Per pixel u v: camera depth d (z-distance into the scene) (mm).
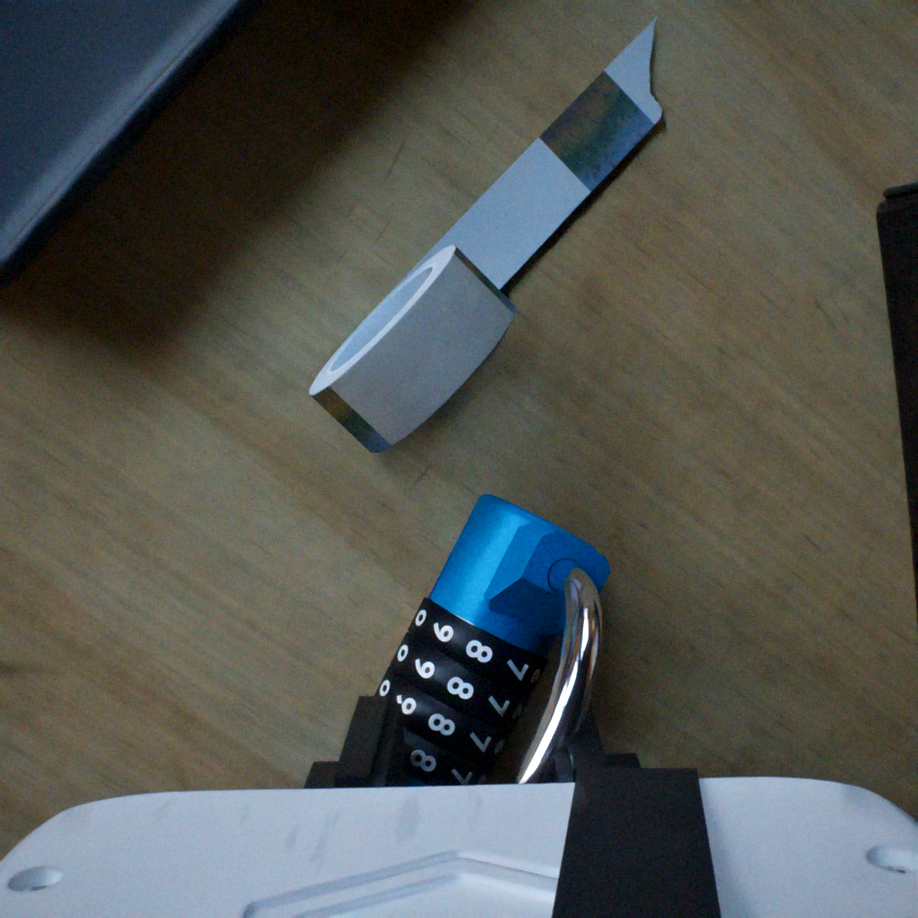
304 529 232
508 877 109
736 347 253
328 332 230
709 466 254
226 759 230
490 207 236
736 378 254
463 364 199
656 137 246
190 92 220
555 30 238
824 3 254
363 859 114
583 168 240
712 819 121
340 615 235
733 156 251
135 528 223
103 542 222
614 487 248
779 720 263
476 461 240
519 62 237
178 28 215
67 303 217
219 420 226
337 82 227
